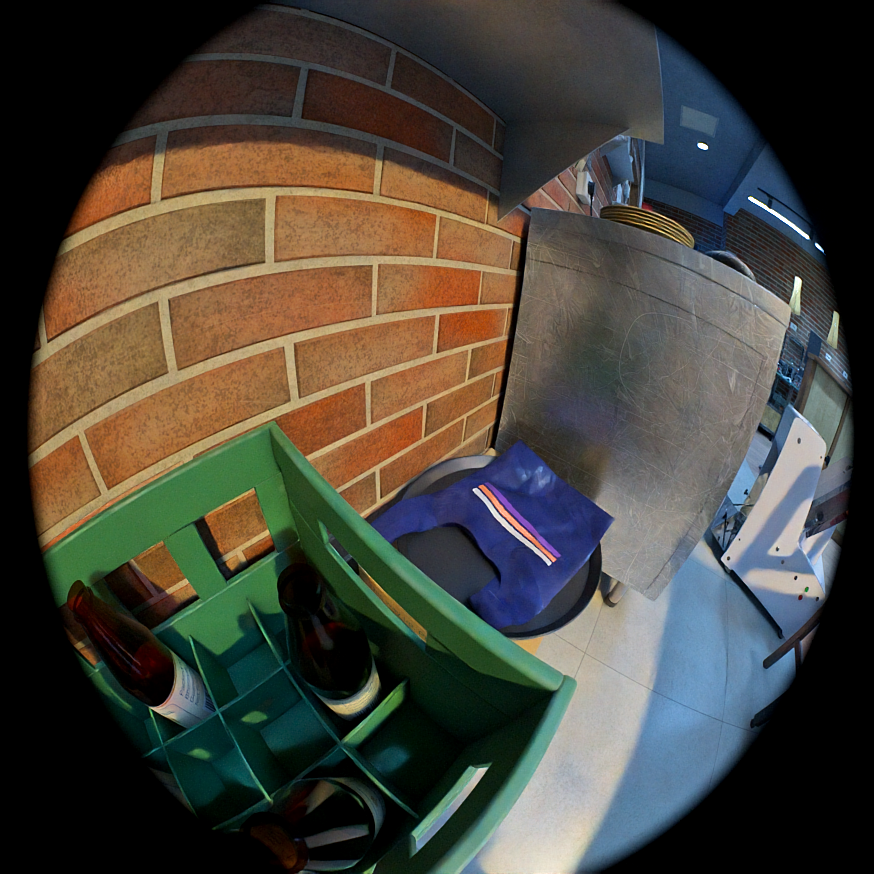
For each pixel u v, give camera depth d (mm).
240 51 72
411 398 462
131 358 133
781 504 478
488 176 396
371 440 423
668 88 864
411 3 97
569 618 319
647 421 482
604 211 480
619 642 587
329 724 189
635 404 492
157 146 75
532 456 582
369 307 333
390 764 207
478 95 285
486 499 508
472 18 118
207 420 217
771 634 387
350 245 277
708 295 322
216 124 108
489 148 371
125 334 122
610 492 580
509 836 223
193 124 90
